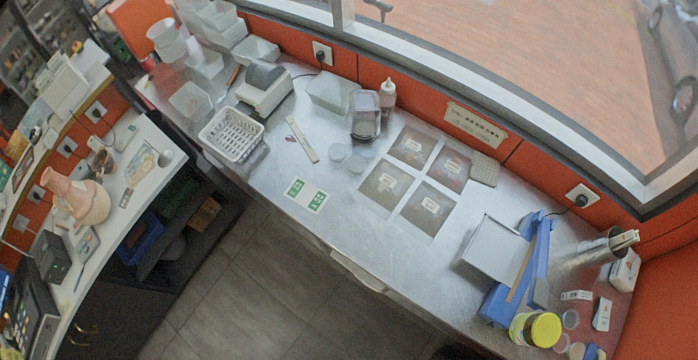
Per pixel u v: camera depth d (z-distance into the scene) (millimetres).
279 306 1484
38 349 552
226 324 1437
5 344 431
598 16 2822
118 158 1001
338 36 923
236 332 1418
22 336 517
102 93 958
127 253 1190
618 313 624
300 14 944
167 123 1547
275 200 842
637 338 512
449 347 1353
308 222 810
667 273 518
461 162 859
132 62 2318
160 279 1361
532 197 815
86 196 762
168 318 1439
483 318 663
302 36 989
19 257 751
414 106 943
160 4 1084
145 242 1212
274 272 1568
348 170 877
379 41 855
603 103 2068
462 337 1203
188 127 982
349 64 970
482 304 690
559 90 2121
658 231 557
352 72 997
